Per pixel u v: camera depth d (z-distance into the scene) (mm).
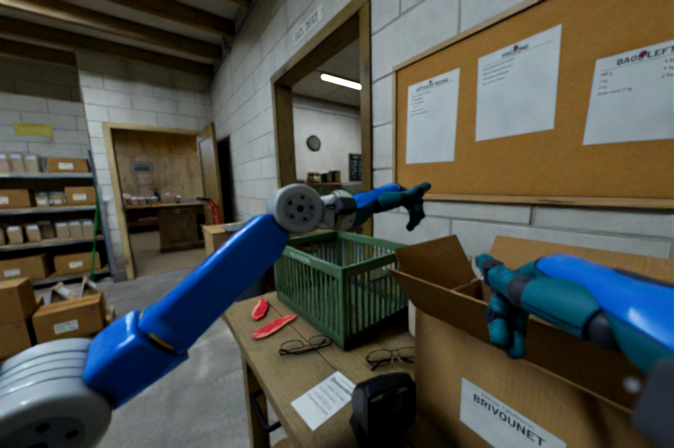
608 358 195
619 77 549
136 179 7429
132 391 263
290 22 1660
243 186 2959
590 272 143
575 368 237
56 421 219
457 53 818
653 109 517
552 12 624
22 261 3098
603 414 246
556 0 616
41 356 249
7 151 3207
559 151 644
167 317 273
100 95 3106
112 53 2854
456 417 386
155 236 6560
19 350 1765
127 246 3405
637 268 398
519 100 699
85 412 231
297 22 1594
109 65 3126
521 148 708
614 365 196
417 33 934
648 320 107
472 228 854
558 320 142
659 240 539
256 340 677
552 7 623
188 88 3646
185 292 280
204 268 289
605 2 553
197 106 3735
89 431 238
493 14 732
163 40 2672
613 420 240
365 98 1165
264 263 316
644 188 539
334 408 466
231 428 1309
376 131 1157
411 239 1068
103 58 3088
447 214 921
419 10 917
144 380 267
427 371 423
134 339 255
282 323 738
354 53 3243
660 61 504
